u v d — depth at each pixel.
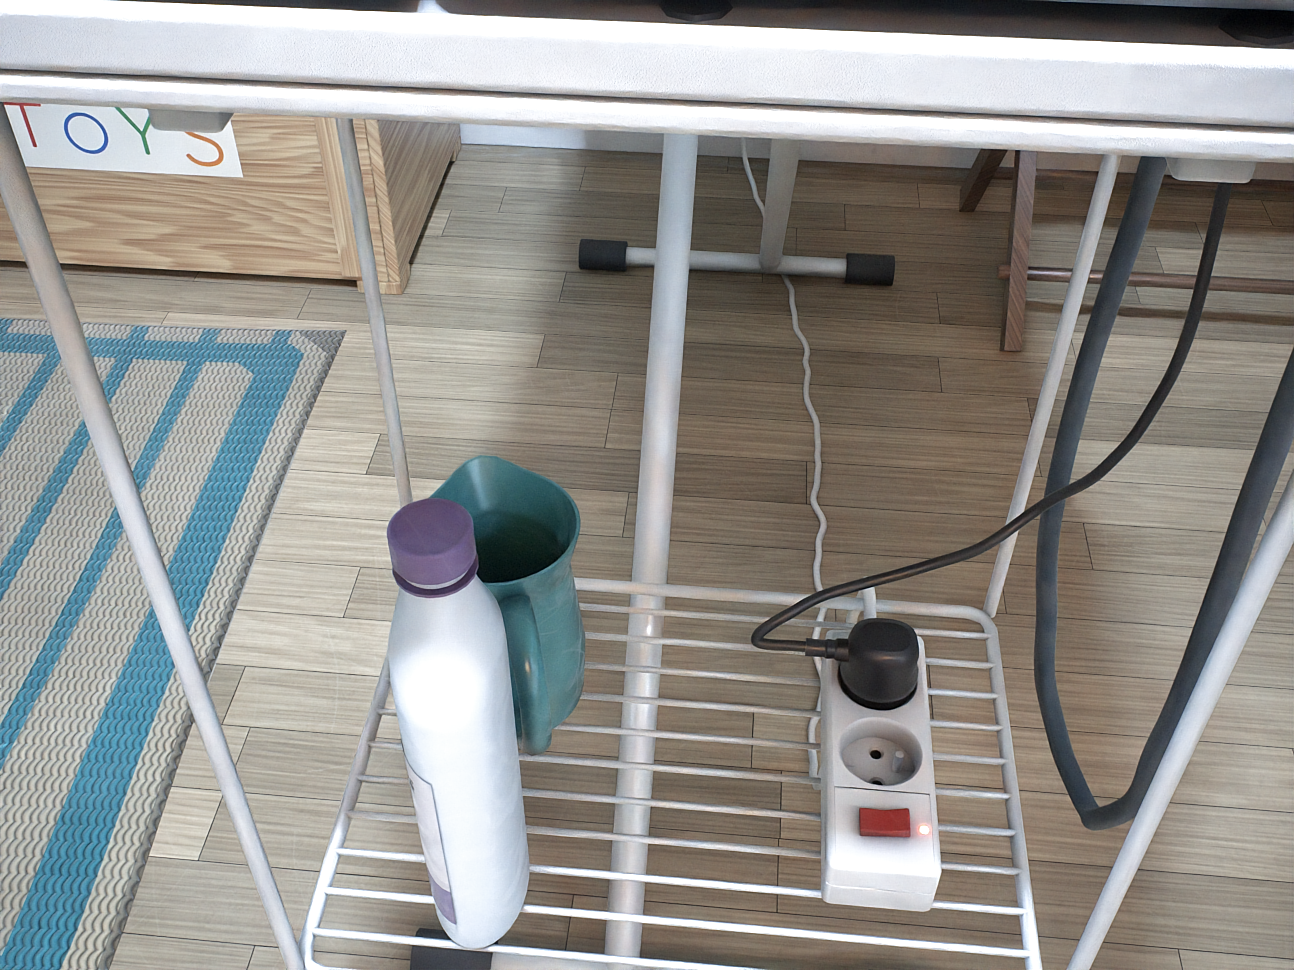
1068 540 1.408
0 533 1.411
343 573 1.374
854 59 0.270
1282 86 0.265
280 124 1.586
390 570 1.377
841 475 1.483
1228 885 1.110
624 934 1.021
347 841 1.142
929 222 1.870
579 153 2.015
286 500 1.454
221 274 1.776
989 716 1.239
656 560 1.048
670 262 1.069
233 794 0.529
